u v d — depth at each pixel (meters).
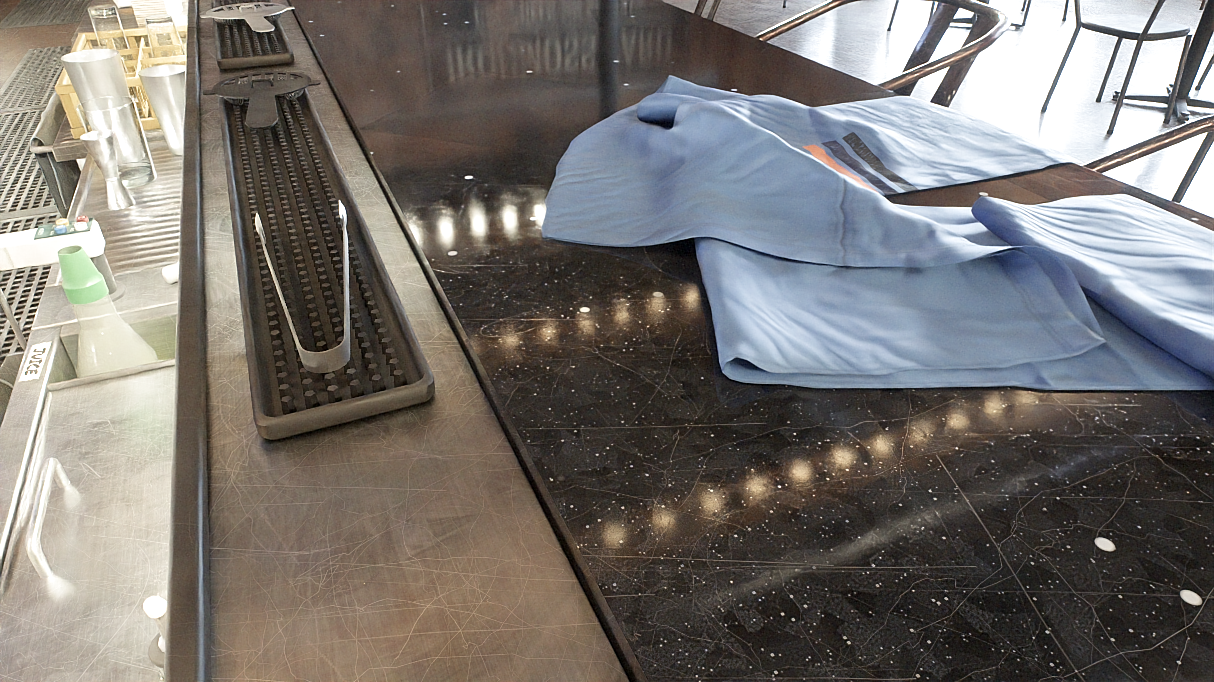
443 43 0.952
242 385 0.403
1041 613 0.270
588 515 0.309
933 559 0.290
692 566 0.288
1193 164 2.267
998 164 0.611
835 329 0.412
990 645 0.260
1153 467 0.331
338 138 0.713
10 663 0.614
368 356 0.405
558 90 0.787
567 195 0.564
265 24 0.998
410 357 0.414
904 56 5.109
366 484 0.343
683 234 0.484
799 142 0.641
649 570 0.286
